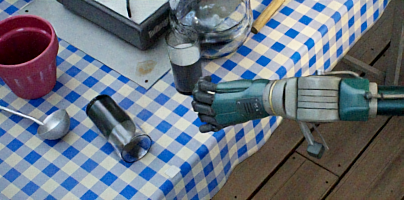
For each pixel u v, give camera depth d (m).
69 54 1.624
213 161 1.486
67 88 1.561
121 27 1.590
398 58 2.243
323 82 1.179
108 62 1.599
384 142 2.368
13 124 1.504
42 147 1.464
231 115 1.267
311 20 1.666
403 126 2.406
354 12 1.729
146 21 1.567
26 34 1.548
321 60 1.691
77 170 1.426
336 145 2.367
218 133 1.472
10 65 1.434
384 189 2.256
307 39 1.628
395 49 2.216
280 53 1.604
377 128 2.405
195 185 1.474
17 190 1.401
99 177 1.414
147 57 1.605
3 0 1.743
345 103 1.183
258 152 2.359
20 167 1.434
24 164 1.439
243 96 1.250
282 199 2.244
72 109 1.524
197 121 1.492
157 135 1.473
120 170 1.423
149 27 1.572
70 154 1.451
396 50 2.217
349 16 1.716
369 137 2.383
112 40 1.641
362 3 1.744
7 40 1.537
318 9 1.688
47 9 1.713
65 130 1.450
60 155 1.450
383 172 2.295
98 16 1.623
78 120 1.504
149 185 1.398
